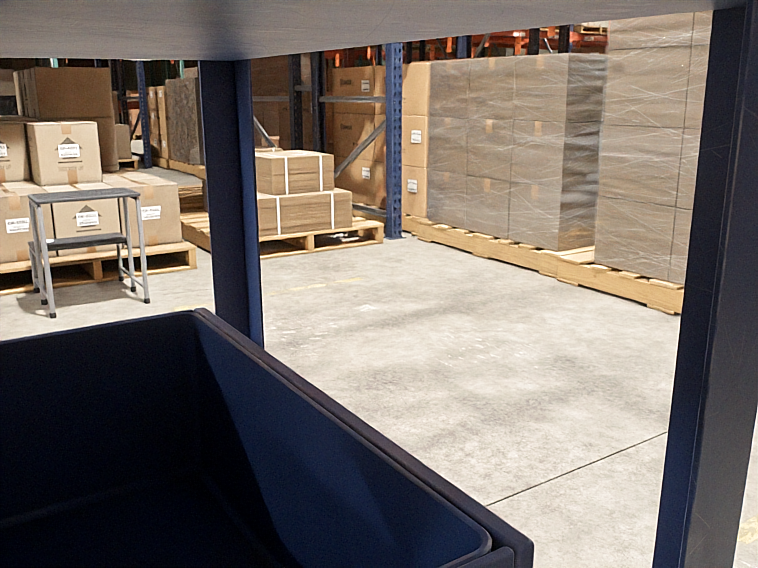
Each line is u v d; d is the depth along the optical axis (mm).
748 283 240
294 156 4120
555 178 3530
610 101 3137
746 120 219
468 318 2949
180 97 8299
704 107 261
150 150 8973
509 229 3868
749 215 232
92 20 278
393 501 352
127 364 577
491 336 2730
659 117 2936
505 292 3330
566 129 3442
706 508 259
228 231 661
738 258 234
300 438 438
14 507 549
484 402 2148
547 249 3652
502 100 3767
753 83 217
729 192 225
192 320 594
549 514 1573
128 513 562
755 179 229
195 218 4679
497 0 227
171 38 372
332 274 3676
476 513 308
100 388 568
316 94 5125
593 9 251
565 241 3609
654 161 2988
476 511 310
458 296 3268
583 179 3583
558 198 3534
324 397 427
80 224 3556
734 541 277
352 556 398
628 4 236
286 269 3785
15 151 3891
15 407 536
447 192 4276
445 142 4222
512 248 3813
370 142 4674
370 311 3050
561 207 3540
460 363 2459
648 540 1477
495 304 3142
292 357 2522
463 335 2743
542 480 1712
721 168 259
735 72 249
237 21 288
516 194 3782
